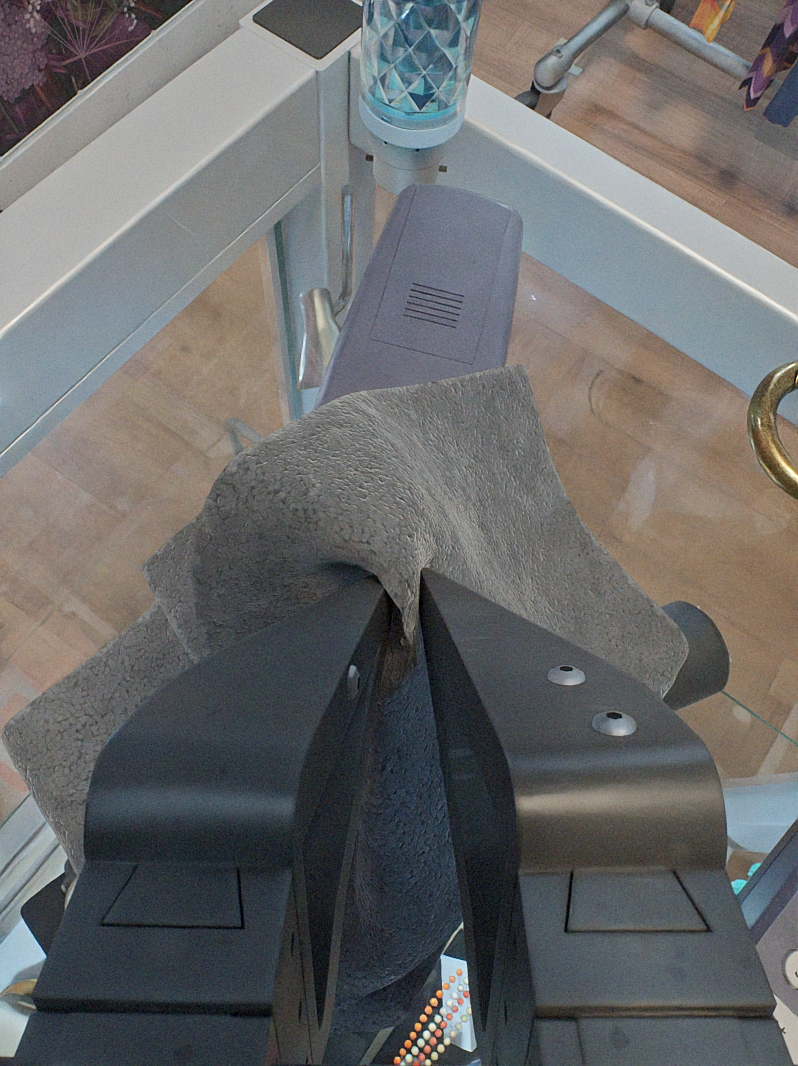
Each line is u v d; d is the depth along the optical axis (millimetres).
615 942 64
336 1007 155
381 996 168
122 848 69
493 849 103
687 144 1519
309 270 386
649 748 72
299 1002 76
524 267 1375
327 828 105
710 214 1456
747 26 1667
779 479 222
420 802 147
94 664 182
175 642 182
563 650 98
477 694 86
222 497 138
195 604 150
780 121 1200
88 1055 57
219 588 147
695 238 258
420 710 147
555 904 67
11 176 1259
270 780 70
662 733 75
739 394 1312
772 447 222
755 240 1441
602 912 66
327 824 106
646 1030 58
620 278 283
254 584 146
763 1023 59
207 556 143
